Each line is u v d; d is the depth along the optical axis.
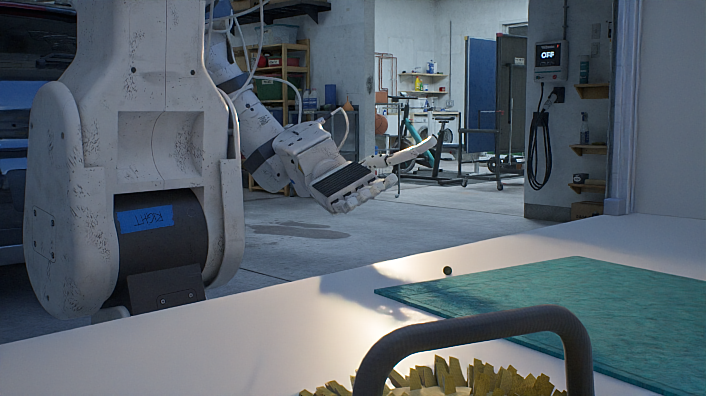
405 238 5.046
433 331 0.274
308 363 0.500
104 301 0.818
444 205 6.847
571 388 0.314
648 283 0.711
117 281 0.787
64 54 3.126
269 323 0.596
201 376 0.476
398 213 6.316
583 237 0.998
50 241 0.778
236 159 0.870
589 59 5.444
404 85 13.173
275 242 4.919
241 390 0.451
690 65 1.153
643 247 0.921
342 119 7.495
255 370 0.487
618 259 0.847
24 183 2.756
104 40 0.761
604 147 5.234
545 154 5.682
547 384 0.334
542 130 5.790
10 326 2.990
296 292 0.699
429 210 6.500
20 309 3.253
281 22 8.086
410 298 0.659
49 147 0.758
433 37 13.635
